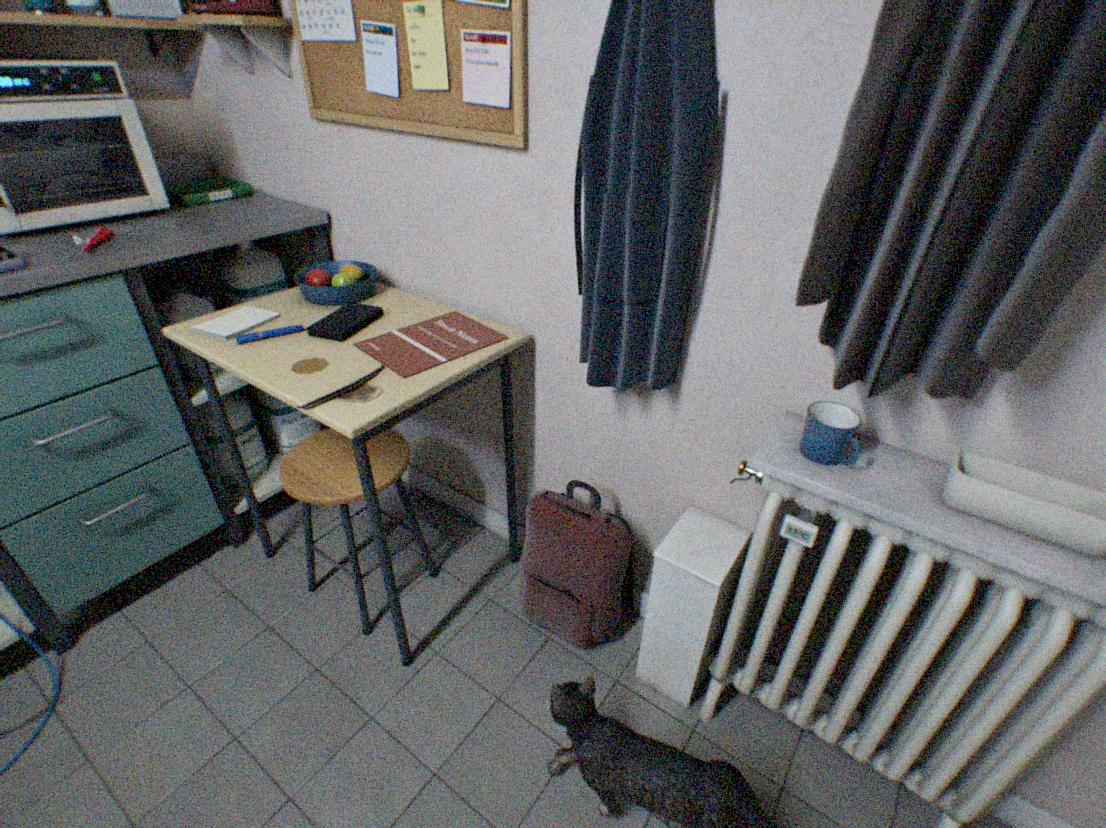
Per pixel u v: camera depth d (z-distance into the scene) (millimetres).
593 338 1070
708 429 1153
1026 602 938
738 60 835
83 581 1360
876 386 790
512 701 1325
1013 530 786
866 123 648
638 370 1104
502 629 1487
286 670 1373
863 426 967
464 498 1791
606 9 911
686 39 813
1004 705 859
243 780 1168
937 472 891
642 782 988
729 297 1004
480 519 1791
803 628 1020
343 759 1207
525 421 1474
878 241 781
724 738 1268
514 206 1189
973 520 800
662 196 931
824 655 1025
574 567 1315
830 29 757
